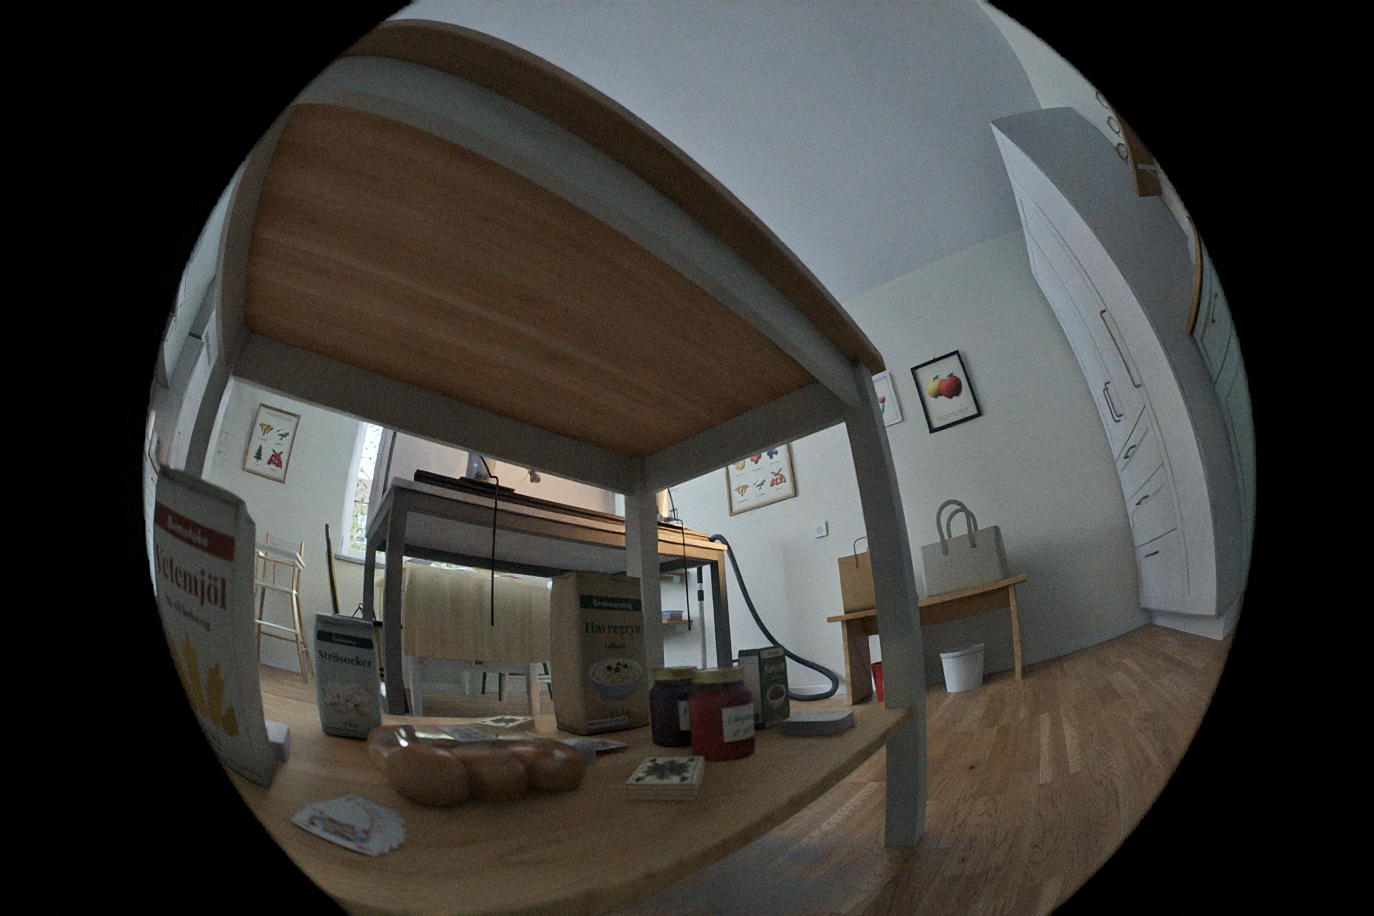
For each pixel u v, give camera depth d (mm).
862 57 1154
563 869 169
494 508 1150
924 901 284
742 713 449
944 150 1601
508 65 231
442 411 738
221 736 77
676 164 385
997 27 573
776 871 479
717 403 879
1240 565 282
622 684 649
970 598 1856
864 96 1381
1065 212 946
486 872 145
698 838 225
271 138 107
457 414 762
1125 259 710
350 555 2560
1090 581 1520
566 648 626
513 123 269
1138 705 503
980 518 2034
